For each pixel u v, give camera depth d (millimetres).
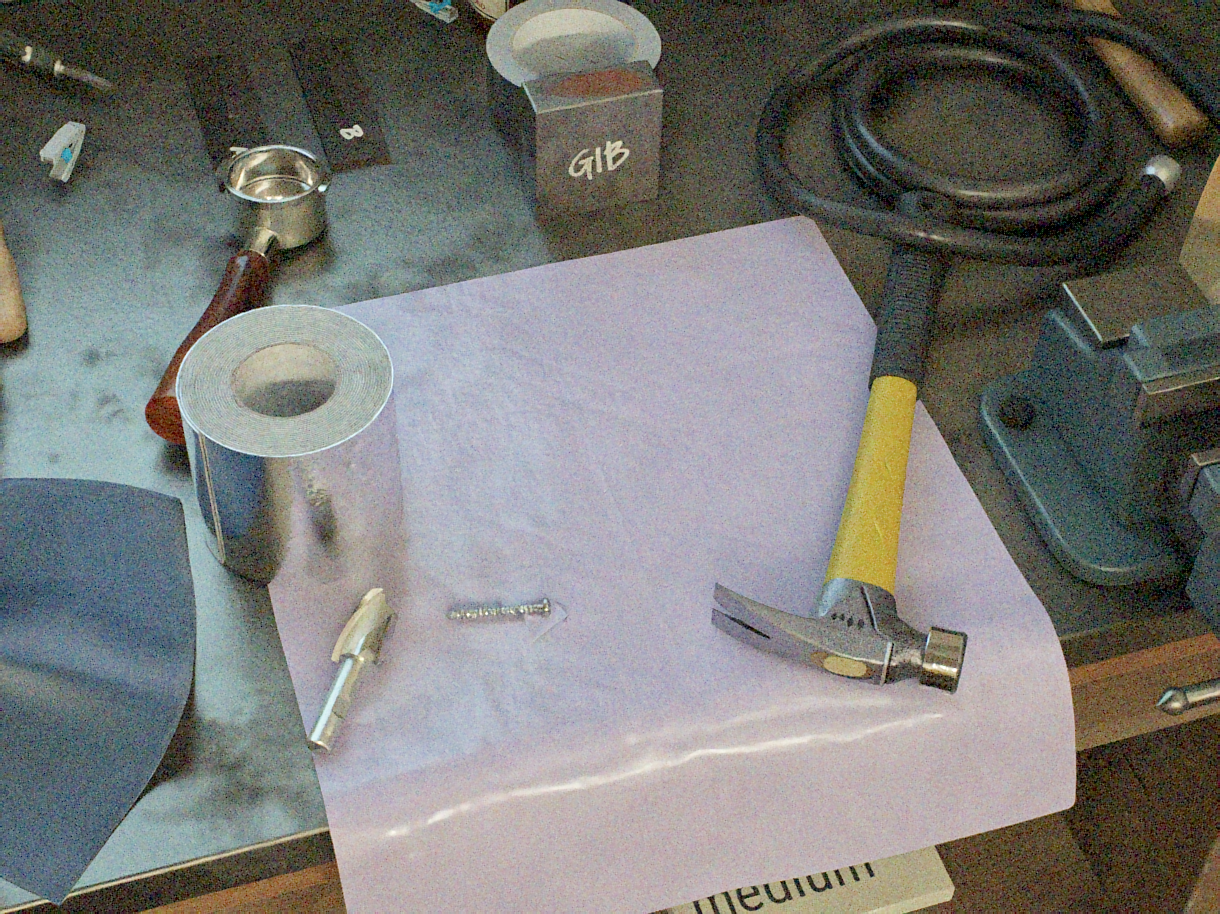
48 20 1380
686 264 1228
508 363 1166
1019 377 1148
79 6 1392
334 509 1018
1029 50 1335
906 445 1100
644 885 1018
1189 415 1004
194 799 968
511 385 1154
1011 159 1303
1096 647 1059
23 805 962
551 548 1075
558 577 1061
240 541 1036
